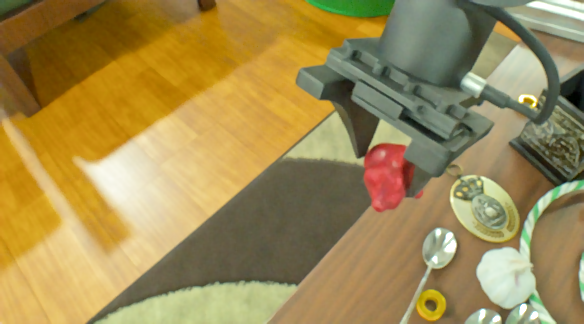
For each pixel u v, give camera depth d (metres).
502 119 0.539
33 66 1.397
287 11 1.600
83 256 0.960
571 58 0.616
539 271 0.409
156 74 1.372
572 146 0.436
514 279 0.366
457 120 0.212
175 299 0.896
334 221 1.024
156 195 1.078
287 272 0.942
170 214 1.043
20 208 1.039
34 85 1.336
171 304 0.889
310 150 1.163
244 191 1.080
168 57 1.426
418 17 0.228
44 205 1.047
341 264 0.416
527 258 0.410
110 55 1.433
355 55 0.240
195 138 1.200
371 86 0.226
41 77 1.361
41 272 0.931
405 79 0.228
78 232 1.001
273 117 1.252
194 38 1.493
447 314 0.383
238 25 1.542
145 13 1.590
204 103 1.289
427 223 0.444
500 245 0.428
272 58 1.425
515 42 1.471
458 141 0.220
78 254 0.963
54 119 1.242
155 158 1.154
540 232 0.437
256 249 0.978
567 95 0.484
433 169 0.210
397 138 1.191
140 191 1.085
